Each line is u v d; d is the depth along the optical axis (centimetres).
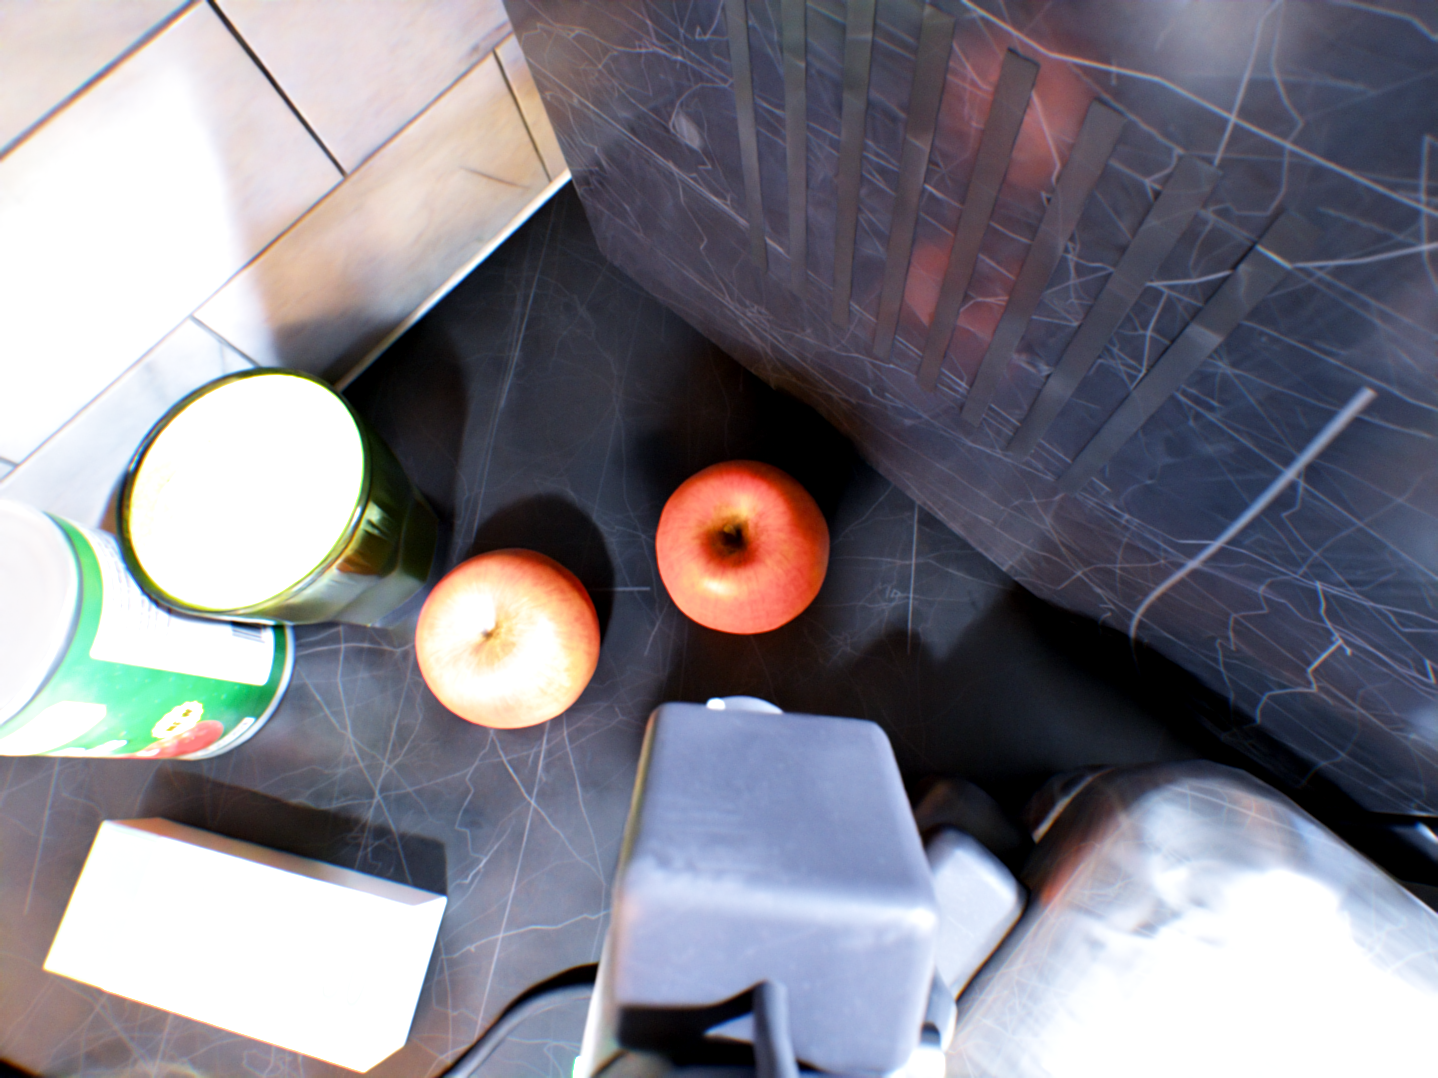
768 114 19.0
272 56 26.3
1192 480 18.1
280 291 32.1
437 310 38.5
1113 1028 17.6
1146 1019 17.4
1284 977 17.3
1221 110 11.2
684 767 9.5
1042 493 23.6
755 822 8.6
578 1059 28.6
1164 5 10.7
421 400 37.1
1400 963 17.5
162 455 27.4
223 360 32.2
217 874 29.0
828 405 30.5
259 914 28.4
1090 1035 17.6
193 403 27.8
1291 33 9.9
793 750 10.0
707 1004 8.0
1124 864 18.9
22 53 21.6
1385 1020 16.9
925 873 8.2
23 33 21.3
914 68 14.7
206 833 31.6
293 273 32.0
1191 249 13.4
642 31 20.2
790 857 8.2
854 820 8.8
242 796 32.6
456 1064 29.0
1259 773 29.2
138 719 27.3
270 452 27.0
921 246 18.7
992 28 12.9
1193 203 12.6
